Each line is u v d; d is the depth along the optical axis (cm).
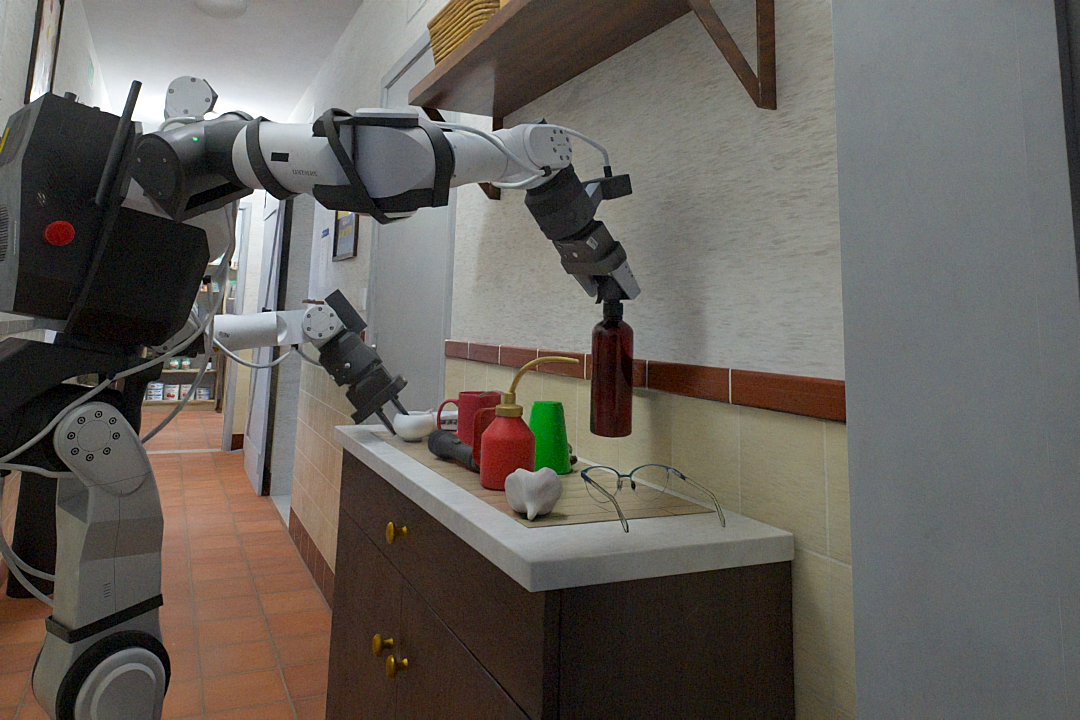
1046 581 50.9
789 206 99.6
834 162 93.4
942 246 60.1
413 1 282.2
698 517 97.9
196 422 806.8
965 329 57.7
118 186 107.6
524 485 94.5
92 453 105.3
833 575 86.5
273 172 95.9
